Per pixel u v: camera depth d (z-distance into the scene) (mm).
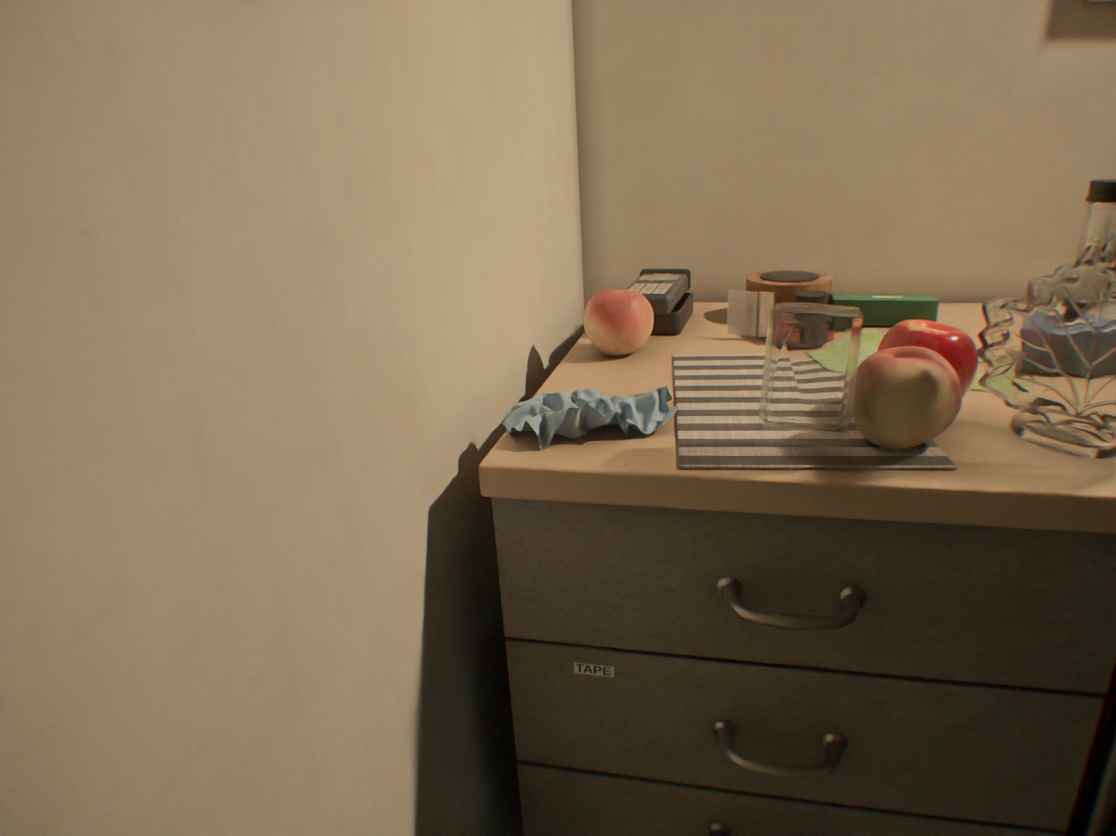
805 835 691
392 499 545
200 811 352
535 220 890
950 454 574
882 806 659
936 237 1032
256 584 390
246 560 382
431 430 610
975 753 618
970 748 617
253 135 374
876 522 564
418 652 599
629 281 1152
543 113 907
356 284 482
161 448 322
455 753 690
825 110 1006
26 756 261
